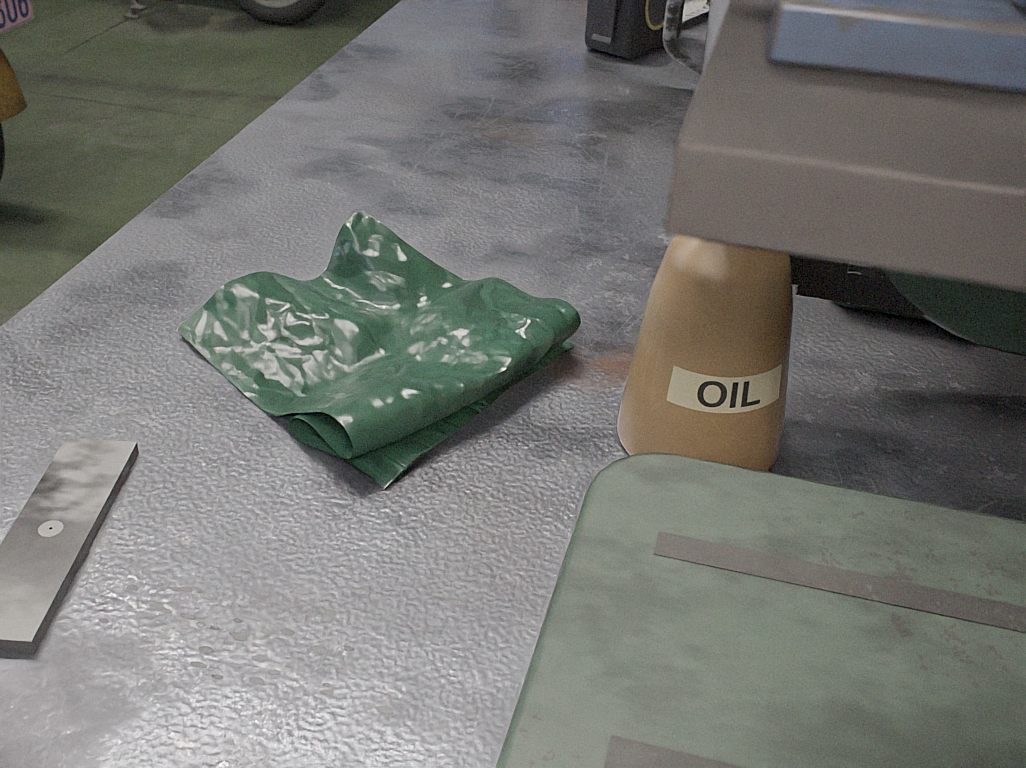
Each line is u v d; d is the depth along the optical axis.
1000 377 0.544
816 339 0.566
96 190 2.572
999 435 0.505
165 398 0.504
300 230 0.641
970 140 0.174
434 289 0.577
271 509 0.446
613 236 0.649
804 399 0.522
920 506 0.409
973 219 0.163
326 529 0.437
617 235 0.651
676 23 0.824
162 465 0.465
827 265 0.479
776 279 0.426
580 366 0.538
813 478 0.475
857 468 0.481
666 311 0.438
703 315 0.428
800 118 0.179
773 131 0.174
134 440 0.478
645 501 0.405
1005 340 0.476
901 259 0.170
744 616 0.361
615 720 0.325
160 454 0.471
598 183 0.708
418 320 0.545
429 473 0.468
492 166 0.723
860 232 0.169
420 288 0.576
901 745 0.322
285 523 0.439
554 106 0.813
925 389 0.533
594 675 0.338
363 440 0.450
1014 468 0.485
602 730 0.322
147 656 0.382
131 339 0.542
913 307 0.480
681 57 0.834
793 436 0.498
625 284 0.604
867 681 0.341
